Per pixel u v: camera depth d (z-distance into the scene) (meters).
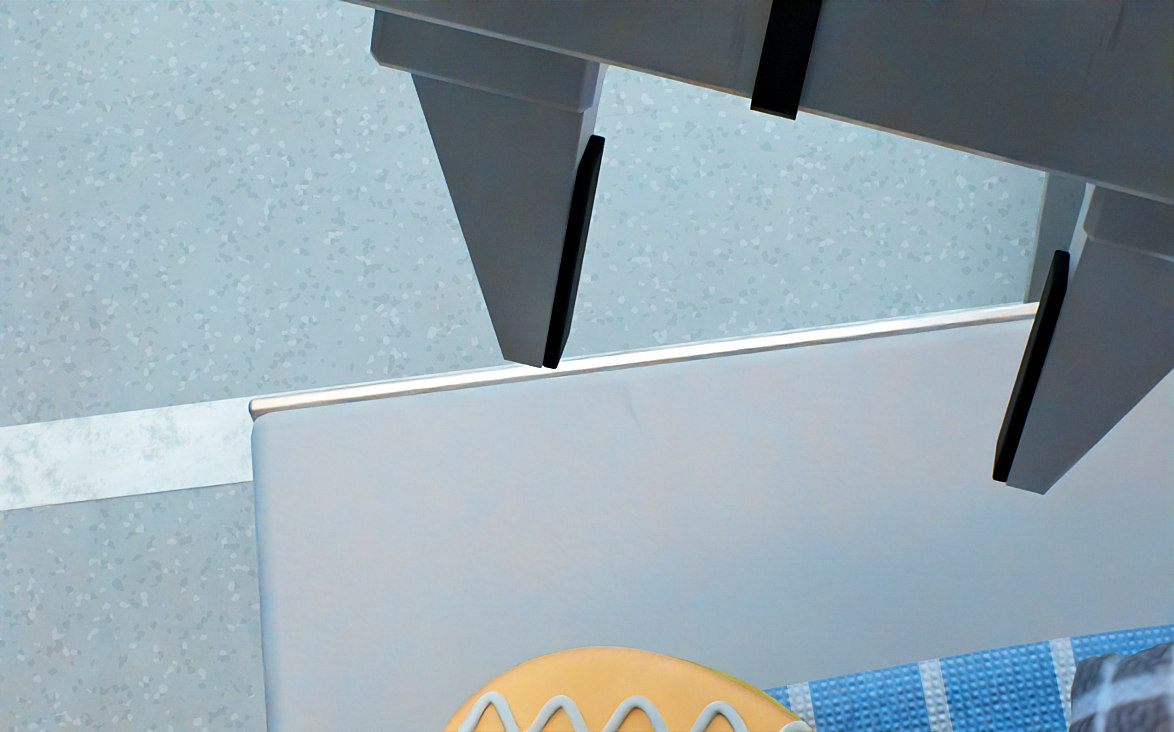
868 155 1.534
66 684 1.441
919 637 0.446
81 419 1.504
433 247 1.531
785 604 0.451
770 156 1.538
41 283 1.542
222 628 1.448
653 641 0.450
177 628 1.450
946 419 0.462
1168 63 0.294
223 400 1.502
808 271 1.507
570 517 0.460
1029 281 0.989
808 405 0.465
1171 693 0.366
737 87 0.307
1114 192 0.323
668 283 1.511
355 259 1.532
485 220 0.349
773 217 1.523
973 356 0.466
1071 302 0.337
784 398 0.466
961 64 0.300
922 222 1.514
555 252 0.350
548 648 0.451
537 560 0.457
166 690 1.436
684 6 0.303
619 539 0.458
